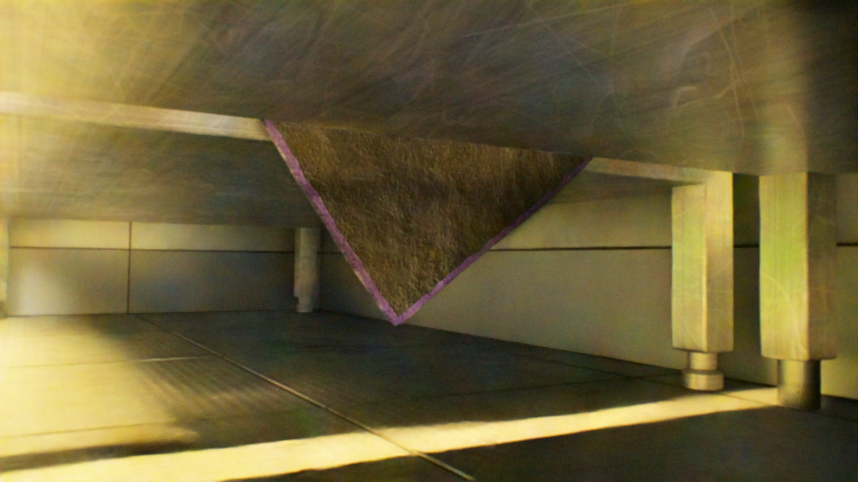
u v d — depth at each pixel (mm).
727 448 401
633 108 311
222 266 1425
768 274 530
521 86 275
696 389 593
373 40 220
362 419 463
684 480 340
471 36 215
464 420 464
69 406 492
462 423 455
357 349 835
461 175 457
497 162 469
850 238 554
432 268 438
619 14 195
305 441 405
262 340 917
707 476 347
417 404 515
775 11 191
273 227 1479
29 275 1258
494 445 401
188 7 194
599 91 281
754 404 530
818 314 510
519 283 919
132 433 418
